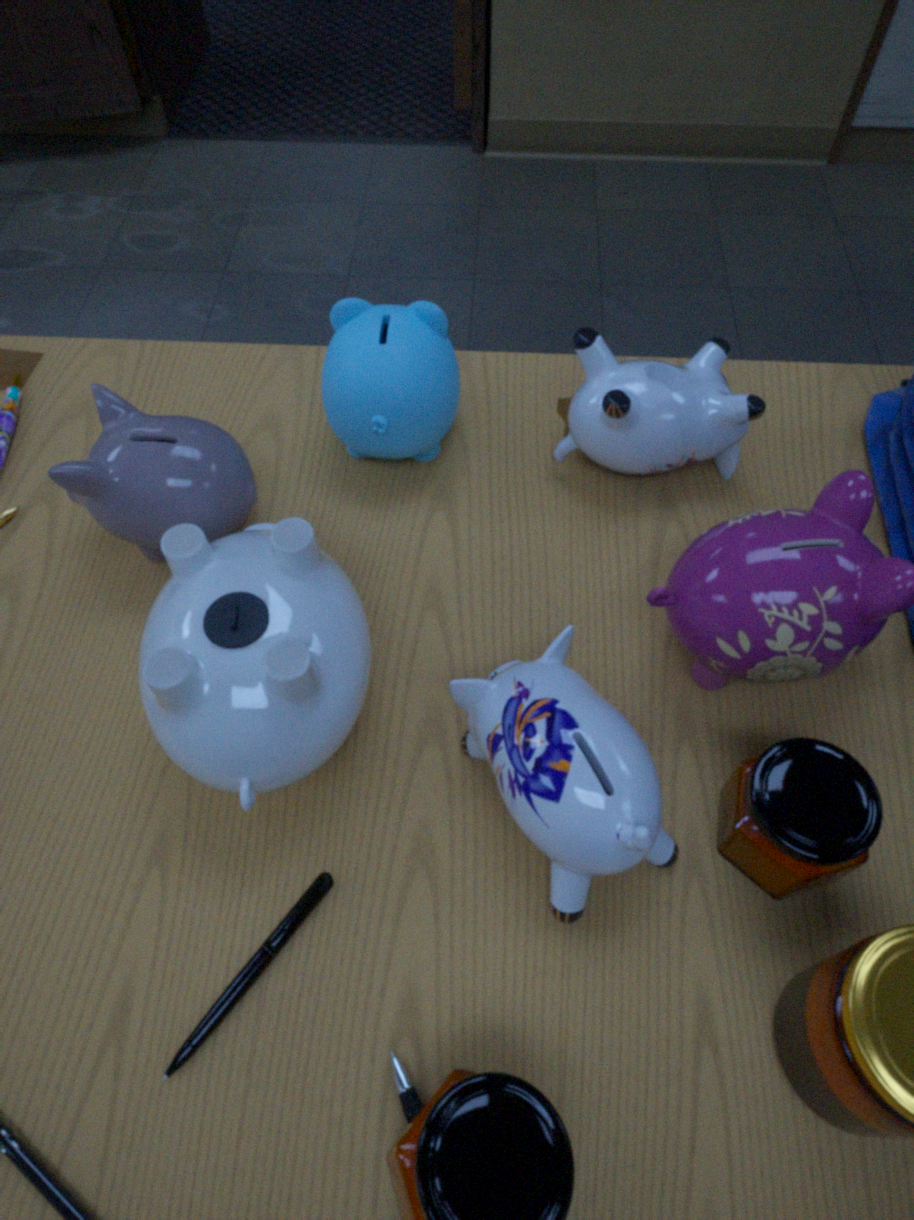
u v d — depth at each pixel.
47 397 0.743
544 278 1.974
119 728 0.568
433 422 0.639
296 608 0.482
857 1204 0.423
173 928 0.497
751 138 2.187
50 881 0.512
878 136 2.180
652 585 0.629
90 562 0.644
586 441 0.637
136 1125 0.443
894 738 0.561
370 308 0.636
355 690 0.498
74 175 2.221
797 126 2.155
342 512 0.669
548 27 1.996
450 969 0.484
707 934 0.493
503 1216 0.357
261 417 0.728
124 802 0.539
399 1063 0.451
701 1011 0.471
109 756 0.557
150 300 1.936
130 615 0.617
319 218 2.110
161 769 0.551
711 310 1.907
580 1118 0.443
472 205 2.138
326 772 0.550
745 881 0.510
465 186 2.185
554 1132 0.382
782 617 0.490
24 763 0.554
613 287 1.954
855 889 0.507
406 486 0.684
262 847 0.523
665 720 0.569
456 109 2.398
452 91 2.454
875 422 0.704
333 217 2.112
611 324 1.882
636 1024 0.468
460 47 2.043
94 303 1.931
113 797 0.541
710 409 0.632
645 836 0.425
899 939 0.380
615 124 2.176
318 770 0.550
